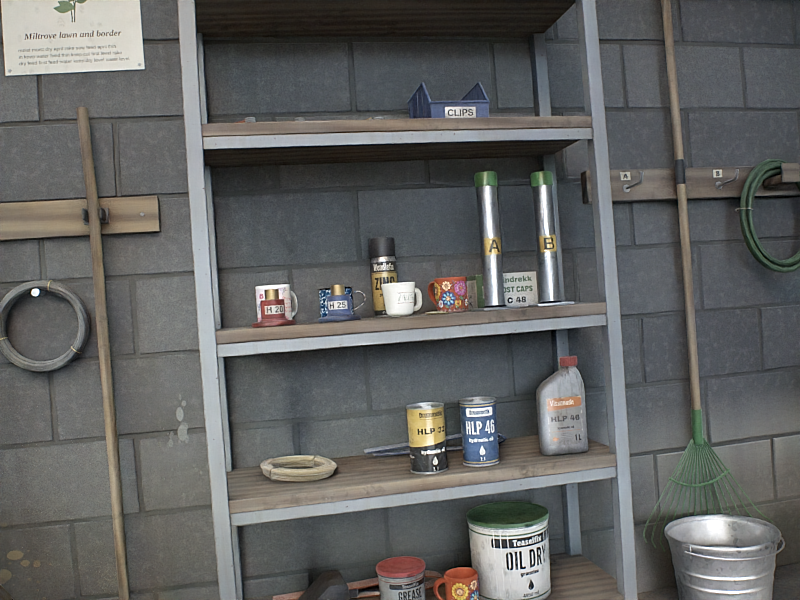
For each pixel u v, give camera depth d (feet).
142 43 6.126
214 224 6.193
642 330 7.026
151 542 6.100
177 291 6.170
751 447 7.249
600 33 6.973
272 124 5.215
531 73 6.826
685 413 7.102
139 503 6.097
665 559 7.043
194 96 5.103
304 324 5.316
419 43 6.617
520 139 5.592
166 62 6.174
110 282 6.066
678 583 6.078
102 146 6.061
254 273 6.299
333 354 6.428
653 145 7.071
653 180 6.916
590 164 5.787
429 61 6.633
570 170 6.894
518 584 5.657
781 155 7.361
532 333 6.794
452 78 6.673
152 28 6.151
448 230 6.648
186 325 6.183
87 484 6.006
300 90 6.395
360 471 5.783
